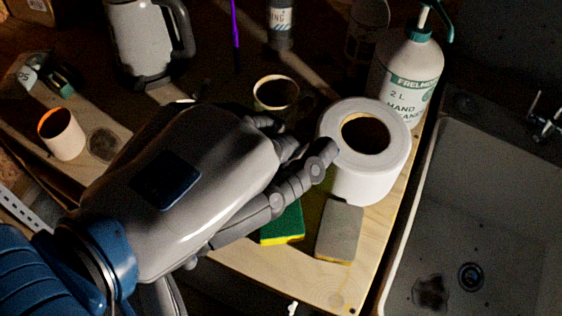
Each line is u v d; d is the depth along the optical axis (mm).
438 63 589
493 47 851
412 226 983
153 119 285
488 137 782
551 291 800
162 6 669
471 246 946
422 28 567
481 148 815
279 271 567
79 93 765
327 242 562
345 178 565
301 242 595
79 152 667
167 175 243
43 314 137
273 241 576
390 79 614
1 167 1179
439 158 905
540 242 940
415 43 578
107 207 218
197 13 919
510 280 884
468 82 871
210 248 260
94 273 186
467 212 1001
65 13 880
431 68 583
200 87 755
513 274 893
